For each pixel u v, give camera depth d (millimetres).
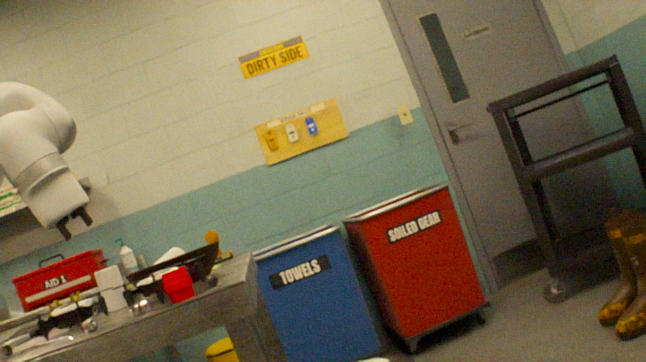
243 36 3489
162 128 3396
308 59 3521
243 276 782
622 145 2648
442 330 3229
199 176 3400
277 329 2854
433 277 2948
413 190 3475
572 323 2515
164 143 3391
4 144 707
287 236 3431
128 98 3386
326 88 3521
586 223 3646
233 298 734
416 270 2937
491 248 3562
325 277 2879
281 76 3496
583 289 2905
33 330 1060
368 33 3575
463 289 2968
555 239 3361
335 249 2887
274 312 2856
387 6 3587
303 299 2868
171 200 3372
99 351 709
